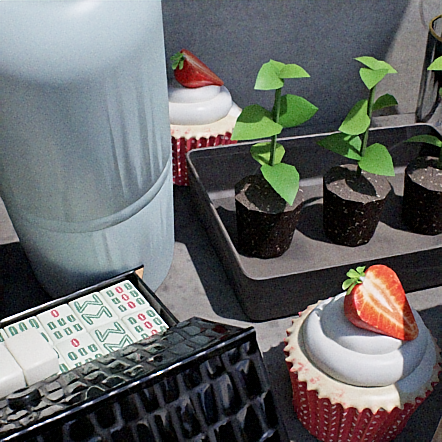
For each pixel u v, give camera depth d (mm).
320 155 472
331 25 508
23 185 274
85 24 219
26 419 236
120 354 283
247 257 417
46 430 230
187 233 436
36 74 221
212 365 259
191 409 253
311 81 531
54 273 334
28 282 396
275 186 382
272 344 369
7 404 257
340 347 297
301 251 423
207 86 449
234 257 369
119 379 252
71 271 327
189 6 466
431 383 304
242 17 483
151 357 269
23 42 216
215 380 259
